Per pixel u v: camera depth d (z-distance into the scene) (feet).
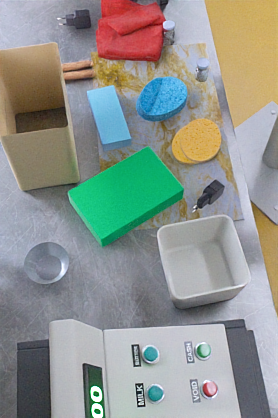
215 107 3.856
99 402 2.332
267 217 6.970
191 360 2.598
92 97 3.805
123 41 4.093
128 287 3.236
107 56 4.057
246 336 2.760
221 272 3.257
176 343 2.629
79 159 3.673
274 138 6.777
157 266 3.298
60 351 2.313
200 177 3.582
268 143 6.998
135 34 4.134
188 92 3.924
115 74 4.013
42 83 3.637
